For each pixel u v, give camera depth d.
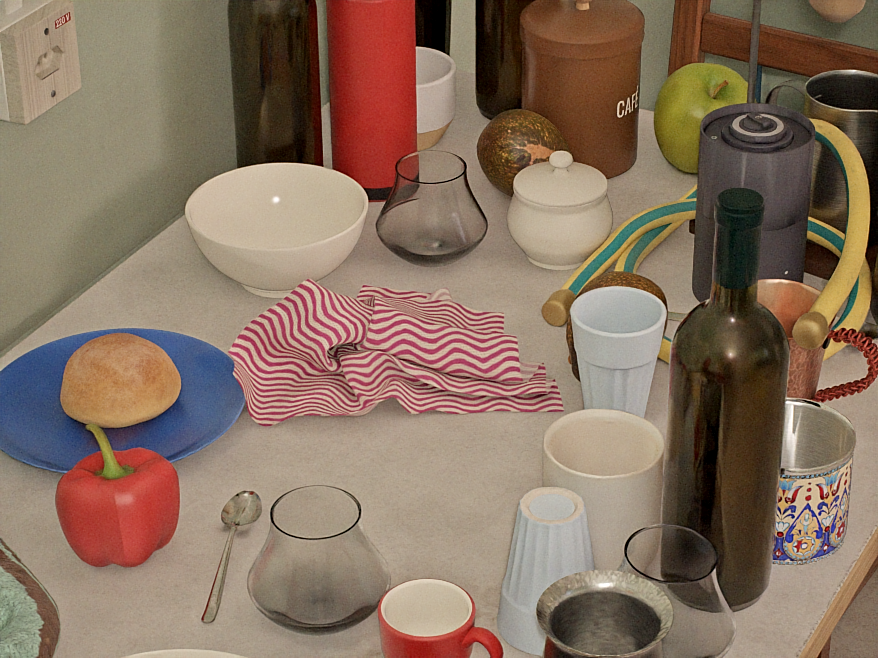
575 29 1.956
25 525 1.592
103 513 1.509
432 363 1.723
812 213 1.880
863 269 1.796
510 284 1.870
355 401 1.719
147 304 1.849
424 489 1.624
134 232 1.967
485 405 1.712
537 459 1.654
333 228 1.898
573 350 1.720
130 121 1.919
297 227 1.914
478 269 1.892
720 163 1.757
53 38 1.726
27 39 1.696
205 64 2.005
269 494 1.621
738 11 3.077
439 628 1.455
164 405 1.680
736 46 2.518
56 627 1.461
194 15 1.969
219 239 1.886
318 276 1.828
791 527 1.525
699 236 1.811
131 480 1.512
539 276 1.881
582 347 1.640
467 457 1.658
